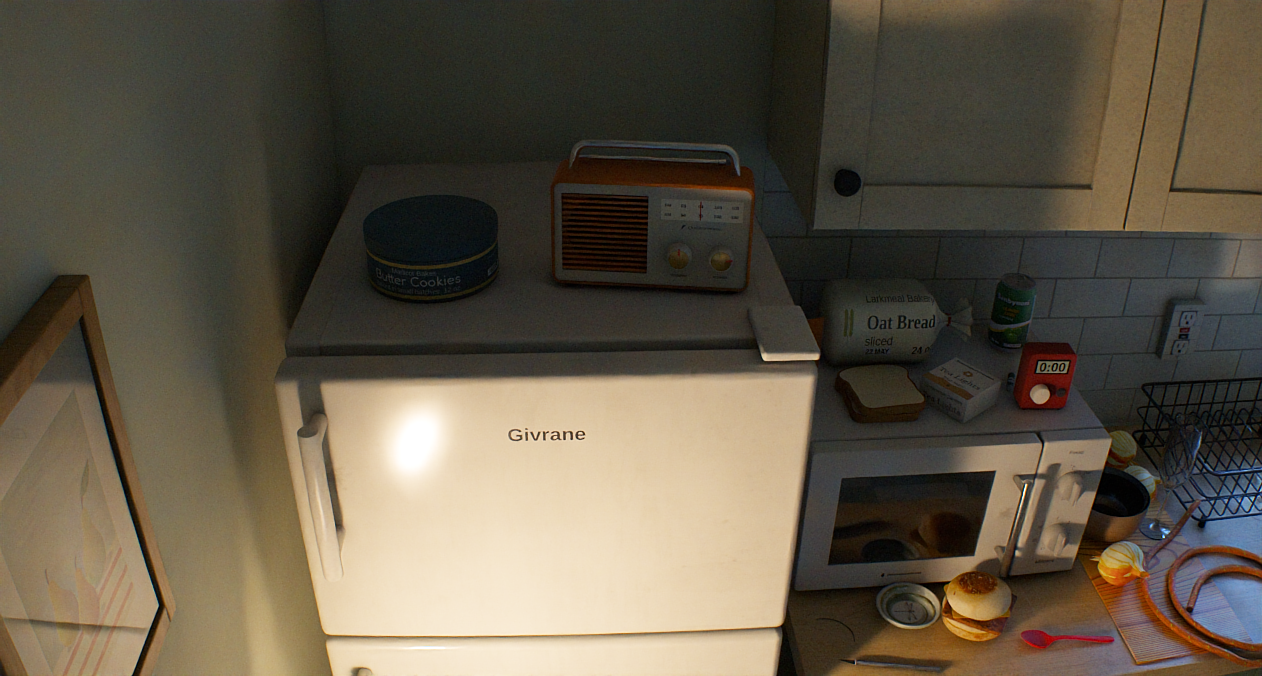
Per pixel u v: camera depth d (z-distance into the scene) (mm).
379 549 1142
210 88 991
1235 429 1716
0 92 576
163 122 865
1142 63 1250
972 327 1698
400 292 1163
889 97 1273
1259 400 1841
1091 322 1804
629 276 1188
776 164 1555
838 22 1218
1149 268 1757
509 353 1084
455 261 1151
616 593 1187
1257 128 1305
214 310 1010
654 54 1551
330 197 1559
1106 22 1232
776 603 1207
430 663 1230
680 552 1162
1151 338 1827
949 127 1294
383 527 1128
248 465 1112
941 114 1286
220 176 1030
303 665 1302
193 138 945
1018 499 1457
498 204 1418
